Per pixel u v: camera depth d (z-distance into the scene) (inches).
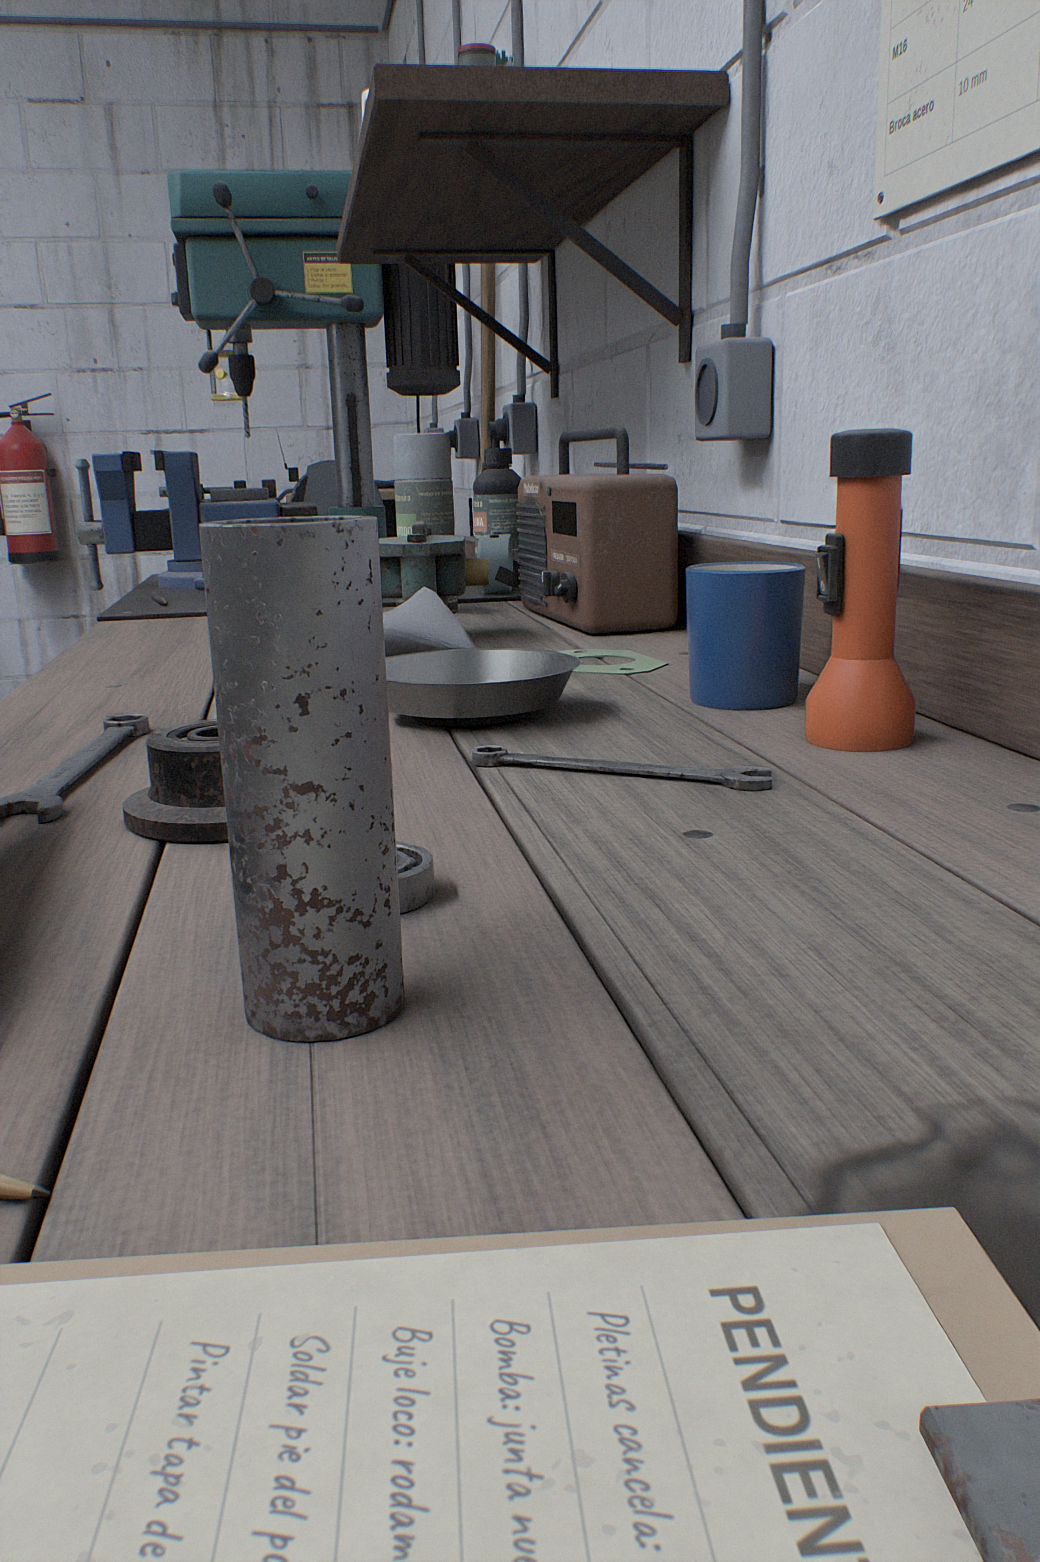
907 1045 13.84
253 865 13.98
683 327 50.04
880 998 15.05
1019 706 26.63
